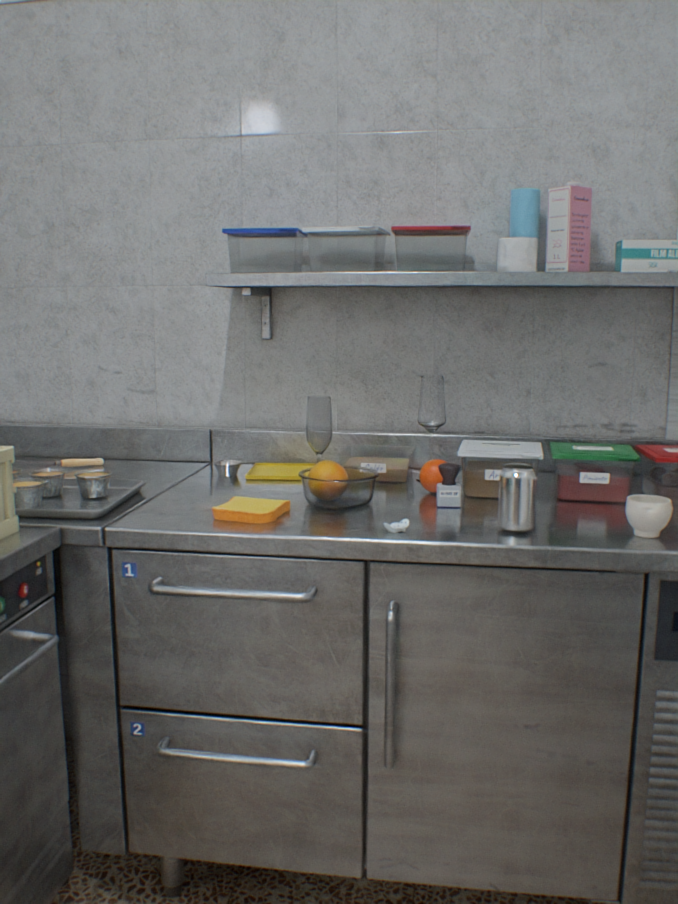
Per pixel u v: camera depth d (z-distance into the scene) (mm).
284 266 2142
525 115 1999
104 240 2214
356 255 2117
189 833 1673
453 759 1556
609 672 1482
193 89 2112
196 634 1596
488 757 1545
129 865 1901
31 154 2207
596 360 2067
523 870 1572
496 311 2086
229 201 2145
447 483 1723
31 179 2218
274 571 1550
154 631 1609
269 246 2148
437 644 1524
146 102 2136
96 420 2301
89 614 1626
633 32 1929
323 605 1546
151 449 2252
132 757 1664
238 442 2210
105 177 2186
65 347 2281
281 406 2212
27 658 1408
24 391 2321
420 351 2132
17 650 1465
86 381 2287
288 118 2088
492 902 1780
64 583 1623
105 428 2263
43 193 2219
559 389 2093
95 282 2237
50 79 2166
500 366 2106
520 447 1834
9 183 2230
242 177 2130
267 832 1644
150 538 1557
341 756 1591
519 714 1521
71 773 2287
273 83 2079
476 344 2107
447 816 1577
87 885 1829
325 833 1624
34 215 2233
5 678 1334
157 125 2142
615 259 1920
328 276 1898
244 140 2114
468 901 1785
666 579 1444
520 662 1505
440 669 1531
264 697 1596
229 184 2138
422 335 2124
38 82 2172
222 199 2147
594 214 2011
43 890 1565
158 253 2197
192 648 1603
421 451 2138
